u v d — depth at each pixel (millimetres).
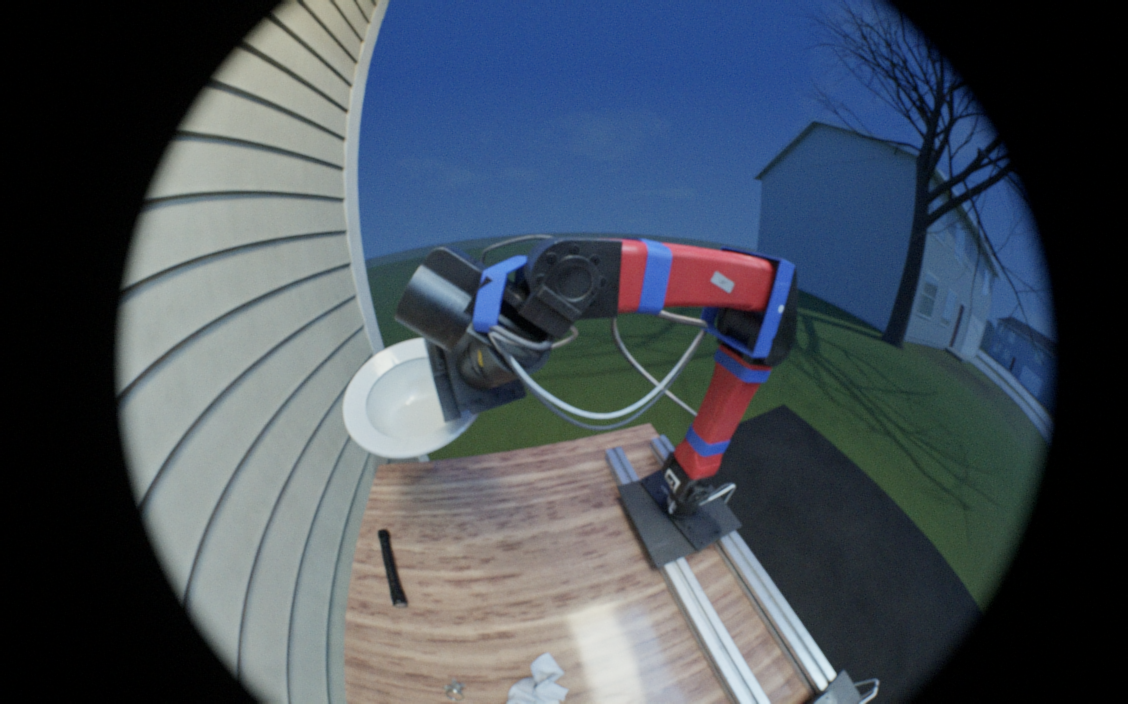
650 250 182
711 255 206
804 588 692
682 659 224
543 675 209
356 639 167
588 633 283
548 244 167
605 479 589
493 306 167
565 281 167
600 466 625
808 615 556
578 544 441
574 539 451
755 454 1574
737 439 1724
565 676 211
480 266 182
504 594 338
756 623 249
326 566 280
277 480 243
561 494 550
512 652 241
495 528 461
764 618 246
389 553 341
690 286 212
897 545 593
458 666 198
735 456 1581
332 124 317
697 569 375
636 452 665
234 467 141
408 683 136
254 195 161
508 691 175
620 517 496
